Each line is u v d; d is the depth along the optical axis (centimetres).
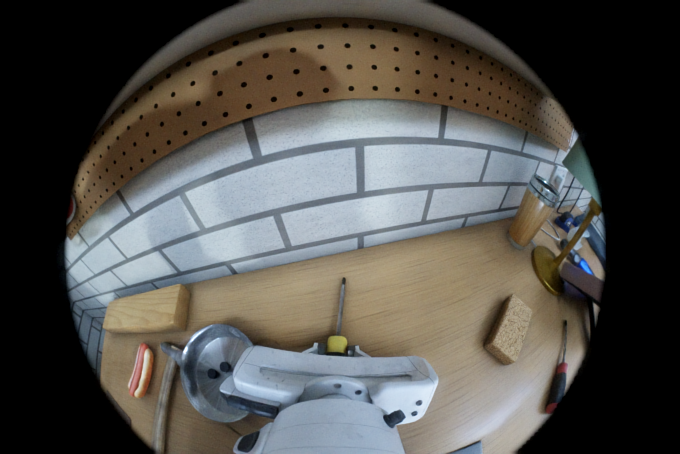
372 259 35.0
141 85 6.3
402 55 11.5
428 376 14.0
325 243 34.5
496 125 19.7
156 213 21.2
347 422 7.4
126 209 18.1
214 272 34.2
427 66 12.3
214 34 5.6
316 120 18.7
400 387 12.5
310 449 5.5
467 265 31.9
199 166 18.9
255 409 10.8
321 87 14.1
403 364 17.5
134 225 20.7
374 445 5.9
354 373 16.1
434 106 18.2
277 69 11.7
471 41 7.2
